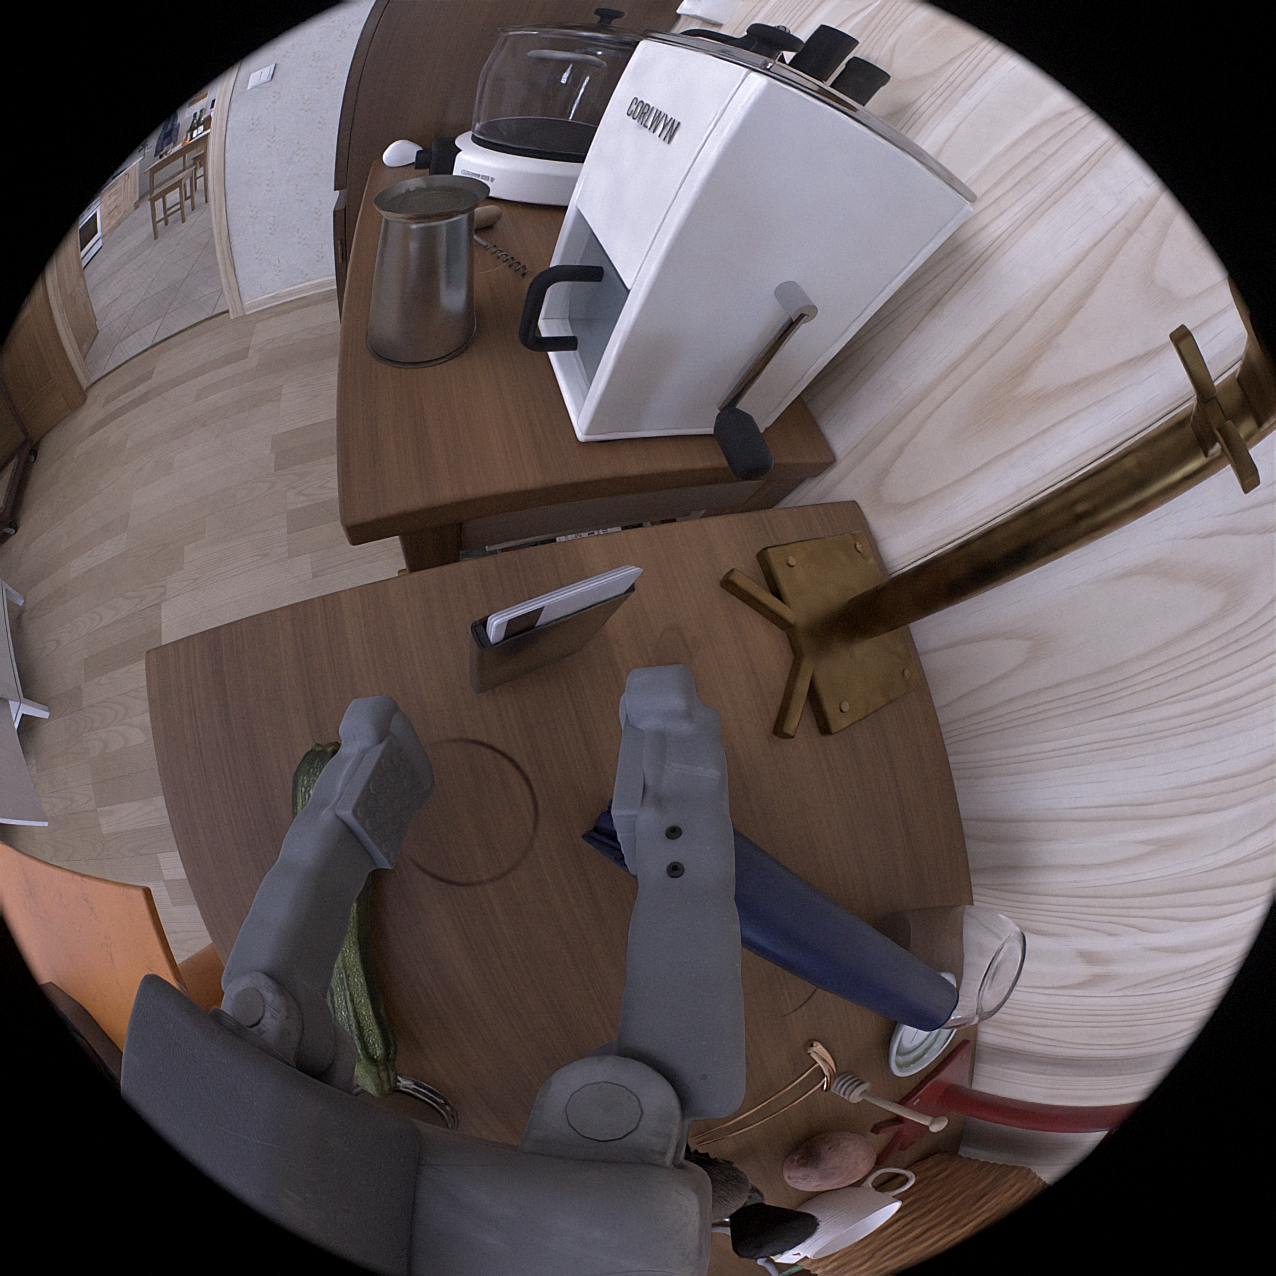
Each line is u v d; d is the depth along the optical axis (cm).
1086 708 20.2
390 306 21.1
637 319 18.2
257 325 105.6
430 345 24.6
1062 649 21.7
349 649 20.6
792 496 42.2
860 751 28.4
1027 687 24.6
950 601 22.4
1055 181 8.2
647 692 10.4
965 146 12.1
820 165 10.4
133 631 74.1
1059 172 7.2
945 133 12.5
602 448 28.2
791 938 13.0
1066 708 21.7
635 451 28.9
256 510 95.3
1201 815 10.1
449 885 19.1
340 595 21.0
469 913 19.0
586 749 23.1
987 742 28.2
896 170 10.1
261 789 17.2
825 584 29.4
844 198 12.2
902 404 28.6
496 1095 15.7
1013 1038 21.5
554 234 34.0
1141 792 15.6
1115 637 17.8
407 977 16.9
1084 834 19.9
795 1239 6.2
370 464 23.2
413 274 19.3
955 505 27.3
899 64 9.2
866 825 27.1
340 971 14.0
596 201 17.3
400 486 23.5
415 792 12.0
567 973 19.5
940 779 30.4
